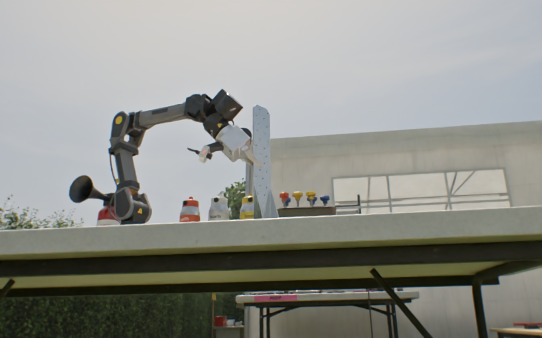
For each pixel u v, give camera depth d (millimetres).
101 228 740
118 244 727
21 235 755
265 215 1105
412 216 680
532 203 3594
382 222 683
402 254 718
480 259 700
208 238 710
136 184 1247
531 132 3753
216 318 8304
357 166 3897
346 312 3494
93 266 780
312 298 2833
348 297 2806
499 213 664
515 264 921
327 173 3909
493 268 1054
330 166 3929
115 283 1324
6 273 797
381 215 687
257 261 745
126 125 1286
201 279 1246
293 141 4013
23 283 1272
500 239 684
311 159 3975
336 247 729
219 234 710
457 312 3389
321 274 1170
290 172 3952
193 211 1380
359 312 3482
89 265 782
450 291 3446
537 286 3378
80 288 1409
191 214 1373
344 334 3441
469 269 1119
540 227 650
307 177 3918
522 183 3659
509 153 3757
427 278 1283
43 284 1315
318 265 730
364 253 727
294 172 3947
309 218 700
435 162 3811
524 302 3352
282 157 3971
